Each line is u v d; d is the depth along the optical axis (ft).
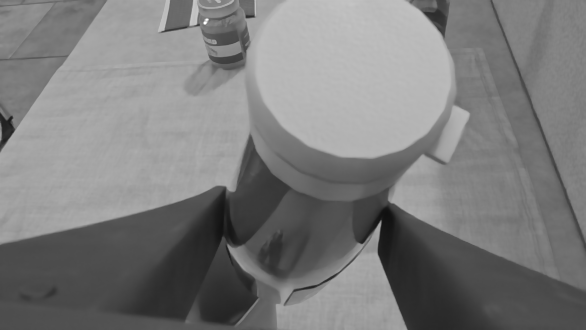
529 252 1.282
